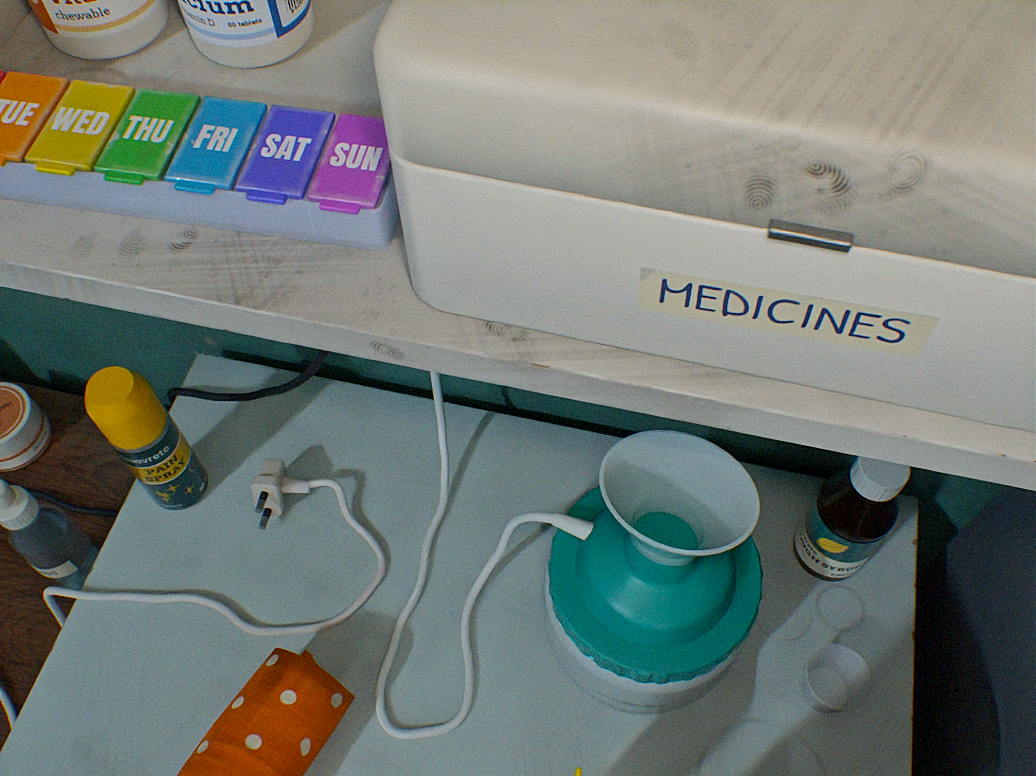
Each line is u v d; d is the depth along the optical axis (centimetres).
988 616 59.8
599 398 33.2
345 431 70.0
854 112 23.2
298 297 33.9
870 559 64.7
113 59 40.5
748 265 27.2
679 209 26.0
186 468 63.6
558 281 30.0
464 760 58.1
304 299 33.9
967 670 61.5
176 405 71.2
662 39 24.6
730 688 60.3
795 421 31.6
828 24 24.9
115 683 60.6
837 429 31.4
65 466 82.1
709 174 24.7
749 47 24.4
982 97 23.4
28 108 35.3
